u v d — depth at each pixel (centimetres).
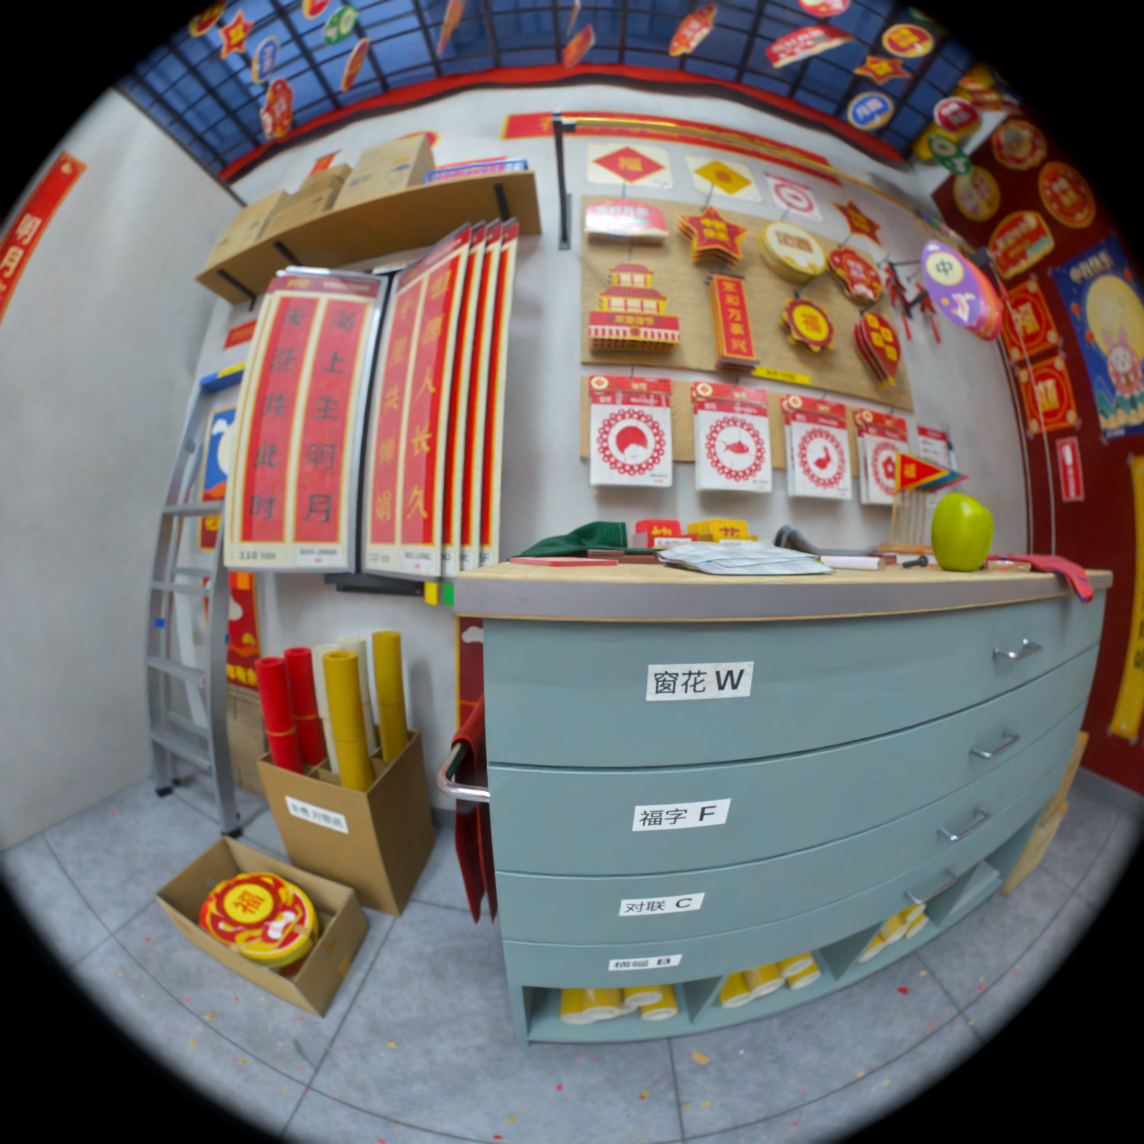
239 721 95.8
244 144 100.2
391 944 51.0
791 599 23.8
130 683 74.7
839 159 86.7
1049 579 21.9
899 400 88.7
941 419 89.0
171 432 94.8
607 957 26.4
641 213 86.7
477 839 50.4
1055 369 52.6
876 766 25.0
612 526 61.7
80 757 43.1
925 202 83.9
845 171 86.9
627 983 26.4
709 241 83.5
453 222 85.7
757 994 29.9
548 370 95.0
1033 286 47.1
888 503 83.5
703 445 85.6
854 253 83.3
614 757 26.0
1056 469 64.6
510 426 95.6
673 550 37.6
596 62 90.4
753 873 25.6
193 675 72.7
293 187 98.0
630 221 86.9
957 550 28.9
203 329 97.9
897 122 65.1
